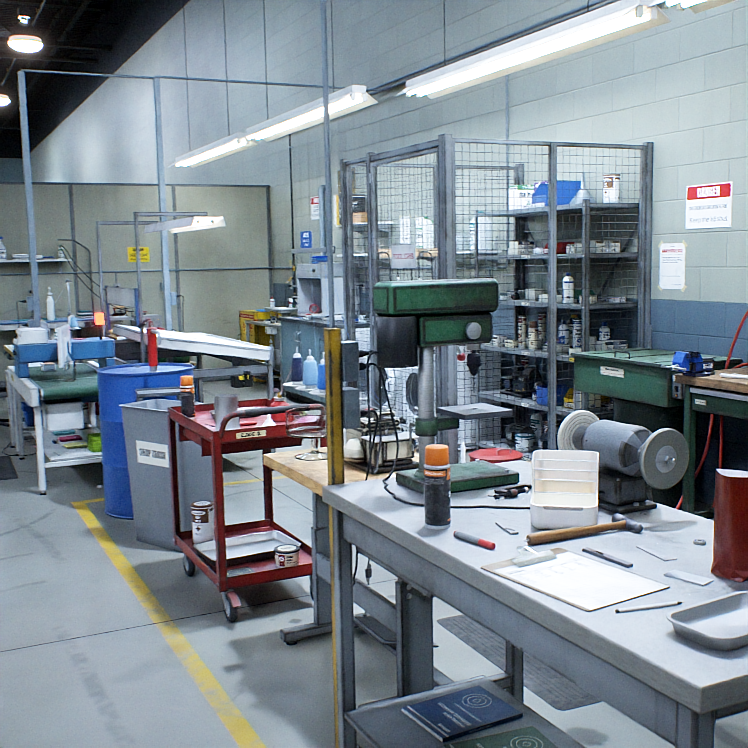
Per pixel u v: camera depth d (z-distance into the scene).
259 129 8.690
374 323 6.316
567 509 2.272
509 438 7.043
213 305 12.102
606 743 2.987
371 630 3.568
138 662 3.668
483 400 7.509
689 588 1.889
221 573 3.987
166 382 5.659
